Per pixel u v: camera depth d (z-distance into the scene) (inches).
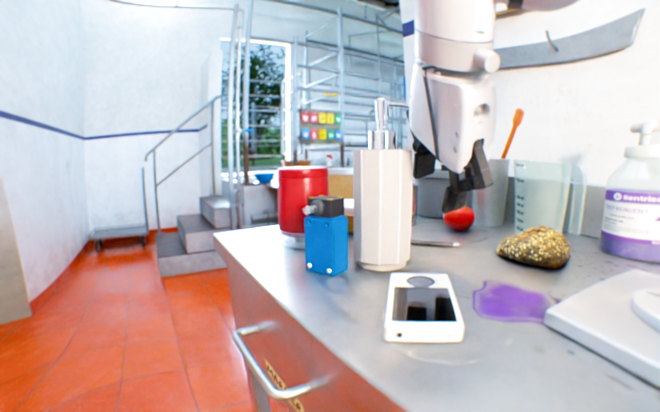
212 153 131.41
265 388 10.57
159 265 93.19
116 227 133.75
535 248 13.21
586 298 8.25
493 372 6.44
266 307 12.73
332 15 187.38
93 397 38.63
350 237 20.60
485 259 15.23
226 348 58.41
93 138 121.67
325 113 123.24
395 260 14.20
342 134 129.22
